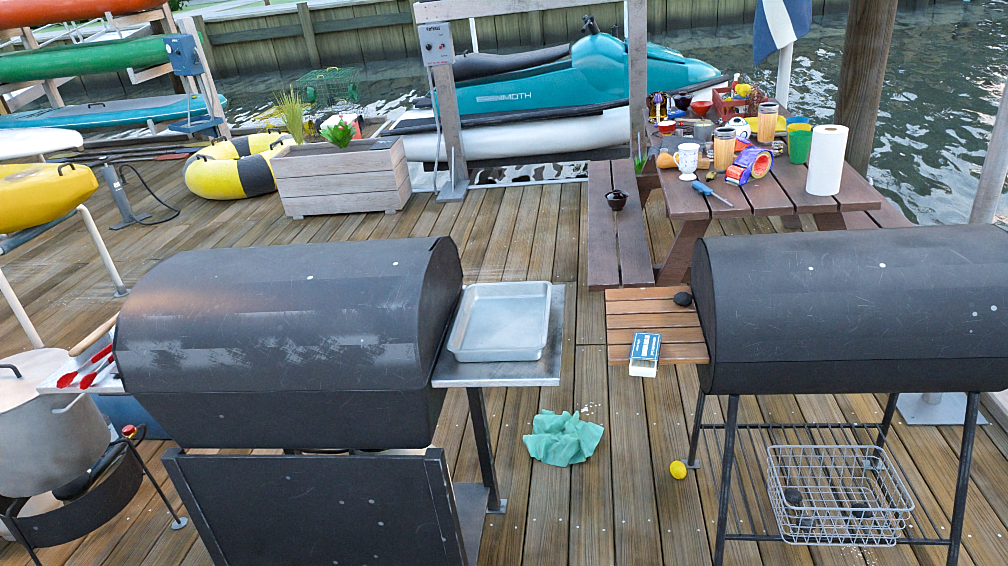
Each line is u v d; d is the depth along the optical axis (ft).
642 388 8.487
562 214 13.873
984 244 4.525
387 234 14.025
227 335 4.432
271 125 22.421
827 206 7.332
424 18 14.388
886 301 4.458
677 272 8.505
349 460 4.764
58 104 23.648
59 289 13.492
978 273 4.407
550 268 11.747
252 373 4.452
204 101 20.974
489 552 6.504
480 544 6.615
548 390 8.667
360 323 4.286
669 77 16.045
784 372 4.706
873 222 8.827
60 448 5.963
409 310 4.249
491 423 8.216
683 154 8.266
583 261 11.833
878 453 6.144
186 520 7.330
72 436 6.046
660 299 5.696
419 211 15.006
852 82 12.858
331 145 15.497
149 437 8.693
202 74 19.301
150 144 24.342
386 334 4.236
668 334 5.184
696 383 8.434
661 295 5.723
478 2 14.081
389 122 22.845
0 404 5.605
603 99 16.709
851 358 4.562
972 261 4.452
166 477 8.048
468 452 7.802
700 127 9.659
